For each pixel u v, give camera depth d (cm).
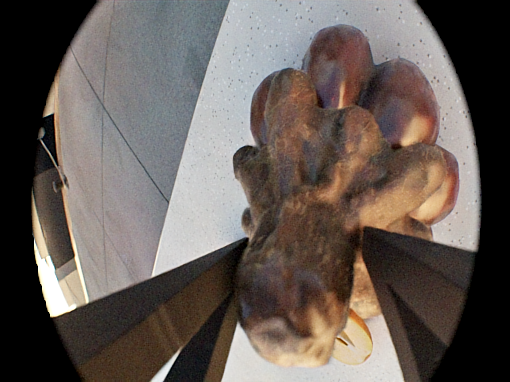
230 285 6.0
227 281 5.8
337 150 7.3
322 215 6.2
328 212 6.4
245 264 5.2
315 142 7.8
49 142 444.2
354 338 18.9
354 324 18.4
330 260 5.0
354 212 6.6
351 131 7.1
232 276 6.2
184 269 5.0
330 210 6.5
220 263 5.5
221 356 5.3
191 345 5.2
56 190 253.5
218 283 5.4
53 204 476.7
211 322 5.5
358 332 18.4
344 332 19.7
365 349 18.6
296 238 5.0
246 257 5.7
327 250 5.2
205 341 5.2
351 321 18.5
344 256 5.6
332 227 6.0
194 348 5.1
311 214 5.9
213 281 5.1
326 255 5.0
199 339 5.2
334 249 5.5
